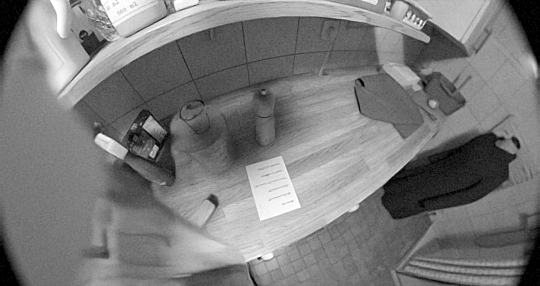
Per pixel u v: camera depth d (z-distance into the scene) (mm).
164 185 329
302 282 866
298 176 369
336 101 500
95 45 124
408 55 686
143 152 333
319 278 873
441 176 578
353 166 378
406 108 480
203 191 350
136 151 307
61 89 66
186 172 374
